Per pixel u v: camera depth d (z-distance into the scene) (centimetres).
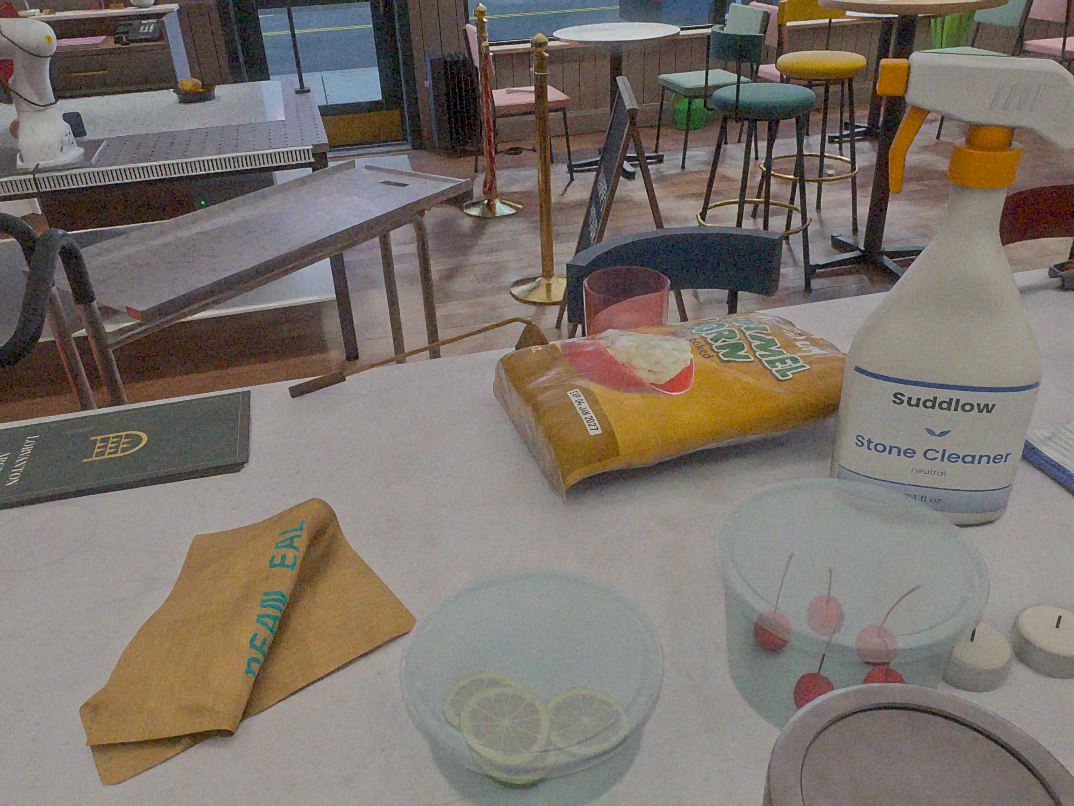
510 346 319.3
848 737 26.7
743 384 58.3
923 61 43.3
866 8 302.5
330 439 66.0
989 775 25.4
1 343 284.4
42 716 44.2
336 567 52.1
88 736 41.7
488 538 54.9
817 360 60.5
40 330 112.9
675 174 502.4
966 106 43.7
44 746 42.6
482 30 416.2
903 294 49.3
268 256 148.5
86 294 128.3
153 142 286.5
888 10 298.4
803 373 59.4
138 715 42.3
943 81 43.5
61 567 54.3
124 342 135.5
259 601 47.0
